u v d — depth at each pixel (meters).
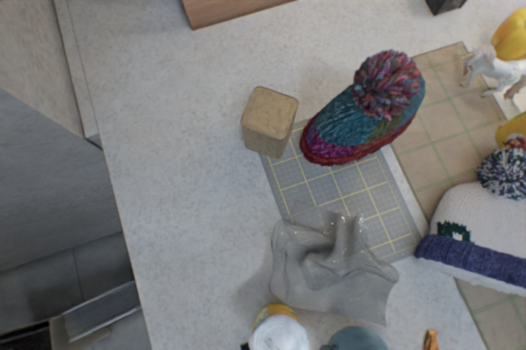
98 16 0.650
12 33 0.468
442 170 0.575
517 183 0.494
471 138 0.590
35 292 1.386
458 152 0.584
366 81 0.398
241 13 0.642
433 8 0.645
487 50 0.526
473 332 0.511
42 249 1.261
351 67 0.626
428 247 0.496
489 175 0.515
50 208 0.861
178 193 0.563
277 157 0.566
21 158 0.572
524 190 0.491
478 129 0.595
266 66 0.625
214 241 0.543
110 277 1.403
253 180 0.569
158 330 0.509
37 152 0.572
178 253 0.538
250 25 0.647
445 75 0.622
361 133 0.476
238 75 0.620
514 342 0.507
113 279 1.401
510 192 0.507
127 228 0.547
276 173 0.570
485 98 0.610
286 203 0.557
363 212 0.554
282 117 0.483
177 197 0.561
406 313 0.517
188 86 0.613
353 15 0.655
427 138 0.590
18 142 0.523
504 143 0.571
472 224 0.487
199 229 0.548
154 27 0.645
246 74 0.620
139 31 0.642
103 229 1.292
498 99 0.611
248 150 0.583
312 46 0.636
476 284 0.517
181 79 0.617
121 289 1.086
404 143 0.587
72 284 1.395
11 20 0.478
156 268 0.532
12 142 0.517
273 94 0.494
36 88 0.482
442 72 0.623
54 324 1.035
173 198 0.561
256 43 0.637
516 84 0.559
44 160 0.607
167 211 0.555
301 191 0.562
